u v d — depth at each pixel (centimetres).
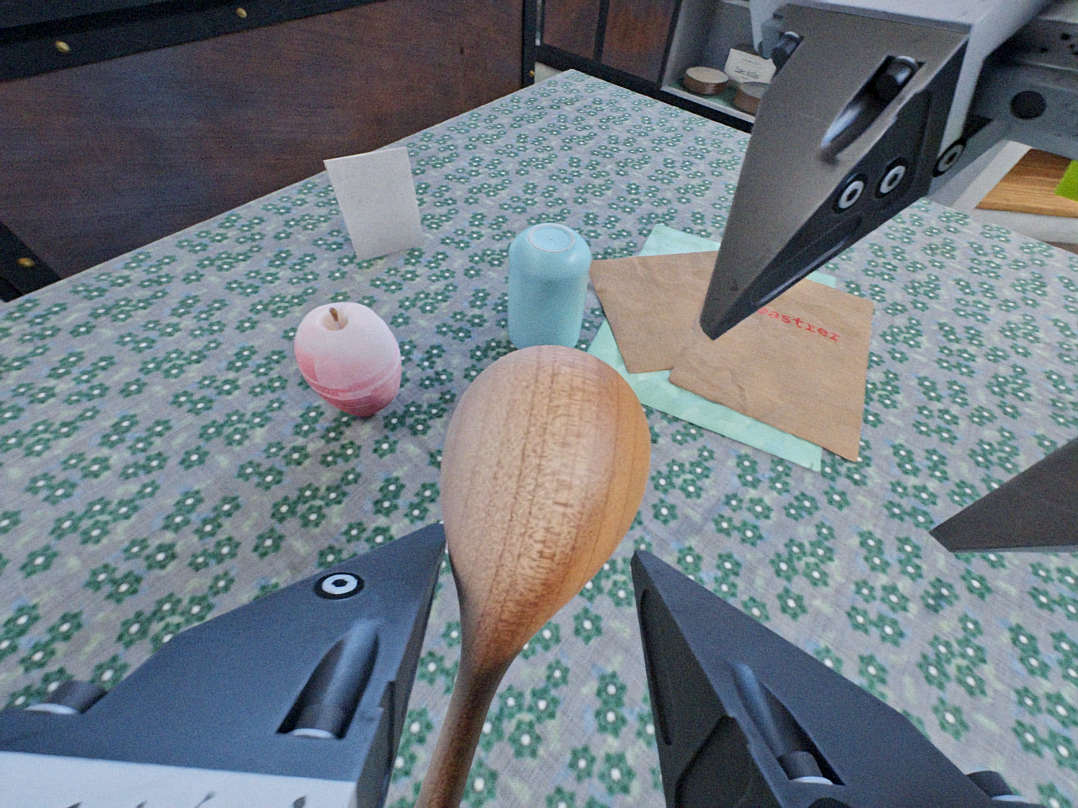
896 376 41.6
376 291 44.2
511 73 92.4
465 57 82.0
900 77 8.2
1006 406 40.2
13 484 30.7
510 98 72.9
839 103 8.9
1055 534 6.1
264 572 28.4
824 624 28.5
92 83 48.4
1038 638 28.8
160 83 52.5
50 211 51.3
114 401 35.1
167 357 37.9
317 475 32.4
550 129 67.2
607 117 70.9
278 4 56.5
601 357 40.6
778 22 11.9
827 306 46.4
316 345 28.3
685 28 220.9
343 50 65.6
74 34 45.2
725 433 36.4
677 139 67.8
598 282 46.7
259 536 29.6
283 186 69.7
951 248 54.7
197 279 43.7
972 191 89.0
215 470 32.2
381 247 46.7
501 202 54.8
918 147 9.2
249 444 33.6
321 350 28.3
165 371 37.0
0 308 40.0
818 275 49.7
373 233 45.1
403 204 44.3
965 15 7.6
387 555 9.0
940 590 30.2
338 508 31.1
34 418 33.8
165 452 32.8
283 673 5.7
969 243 55.6
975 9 7.5
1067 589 30.8
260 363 38.1
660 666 8.9
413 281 45.4
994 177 86.5
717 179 61.3
